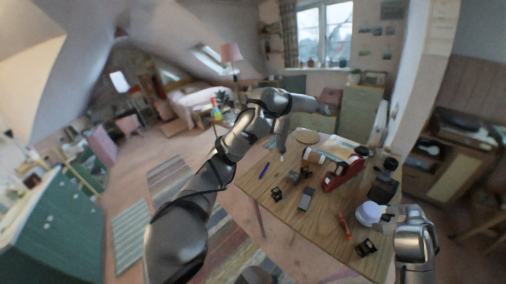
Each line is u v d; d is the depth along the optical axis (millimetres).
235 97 3505
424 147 812
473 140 484
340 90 1808
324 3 1554
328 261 799
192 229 136
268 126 248
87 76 2111
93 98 3021
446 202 709
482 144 440
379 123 864
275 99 237
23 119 826
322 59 2005
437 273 470
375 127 840
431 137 696
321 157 613
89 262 737
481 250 386
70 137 1804
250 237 1057
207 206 192
